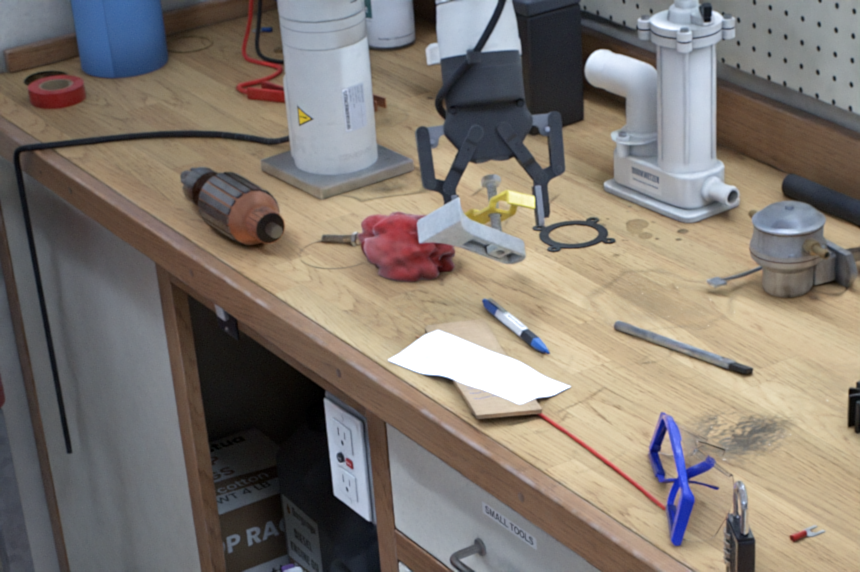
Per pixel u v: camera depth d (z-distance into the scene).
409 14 2.721
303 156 2.345
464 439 1.842
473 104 1.980
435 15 2.804
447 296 2.089
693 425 1.839
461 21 1.963
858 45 2.138
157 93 2.640
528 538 1.879
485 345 1.979
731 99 2.346
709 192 2.206
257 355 3.126
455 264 2.153
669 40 2.131
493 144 2.007
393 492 2.078
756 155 2.343
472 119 2.001
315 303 2.091
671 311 2.034
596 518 1.715
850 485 1.738
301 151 2.344
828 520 1.693
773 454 1.788
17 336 2.899
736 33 2.292
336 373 2.010
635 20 2.434
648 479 1.764
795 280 2.035
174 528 2.647
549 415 1.868
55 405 2.874
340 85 2.291
